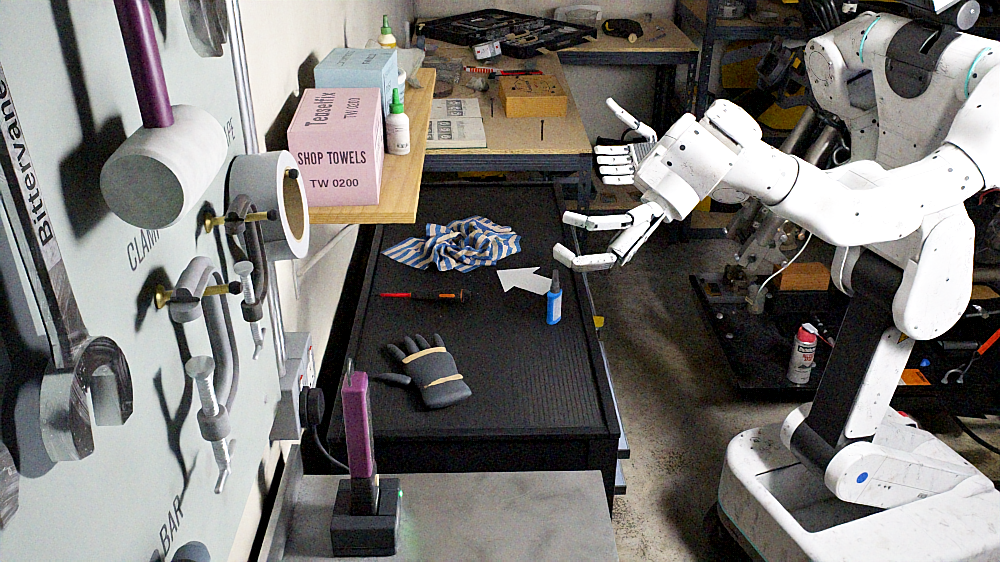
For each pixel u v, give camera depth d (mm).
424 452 1335
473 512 1181
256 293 818
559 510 1186
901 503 1886
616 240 1097
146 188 523
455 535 1143
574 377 1469
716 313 2916
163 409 672
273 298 1077
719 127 1121
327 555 1110
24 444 465
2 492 381
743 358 2672
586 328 1596
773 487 2021
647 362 3045
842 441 1782
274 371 1041
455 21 3759
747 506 1961
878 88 1521
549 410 1385
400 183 1259
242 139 907
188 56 738
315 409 1145
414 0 3938
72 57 525
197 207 758
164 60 681
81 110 536
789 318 2731
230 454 736
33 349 476
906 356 1713
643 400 2844
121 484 591
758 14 3580
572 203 3833
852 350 1730
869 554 1754
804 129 2593
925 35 1417
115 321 584
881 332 1662
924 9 1371
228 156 855
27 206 415
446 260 1825
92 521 546
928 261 1521
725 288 3042
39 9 485
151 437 647
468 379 1461
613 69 4128
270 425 1019
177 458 702
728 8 3536
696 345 3148
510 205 2124
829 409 1794
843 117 1695
